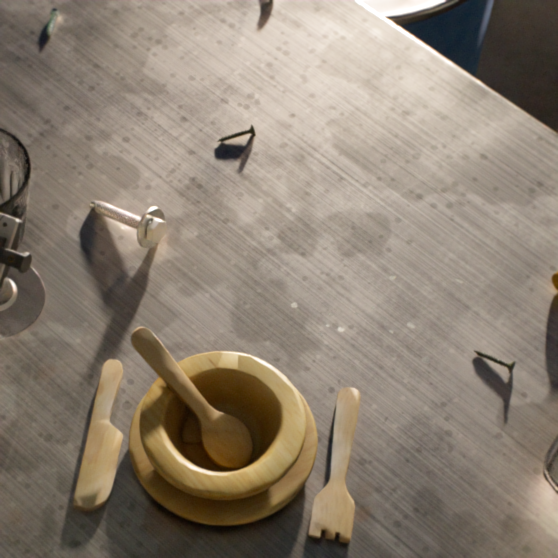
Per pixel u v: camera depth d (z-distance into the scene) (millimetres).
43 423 1081
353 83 1266
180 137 1230
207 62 1276
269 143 1228
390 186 1206
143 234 1152
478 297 1149
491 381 1108
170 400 1055
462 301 1146
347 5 1316
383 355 1118
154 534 1035
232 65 1275
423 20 1567
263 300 1143
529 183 1211
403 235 1180
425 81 1269
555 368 1115
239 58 1279
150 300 1141
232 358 1072
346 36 1296
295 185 1205
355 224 1185
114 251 1166
